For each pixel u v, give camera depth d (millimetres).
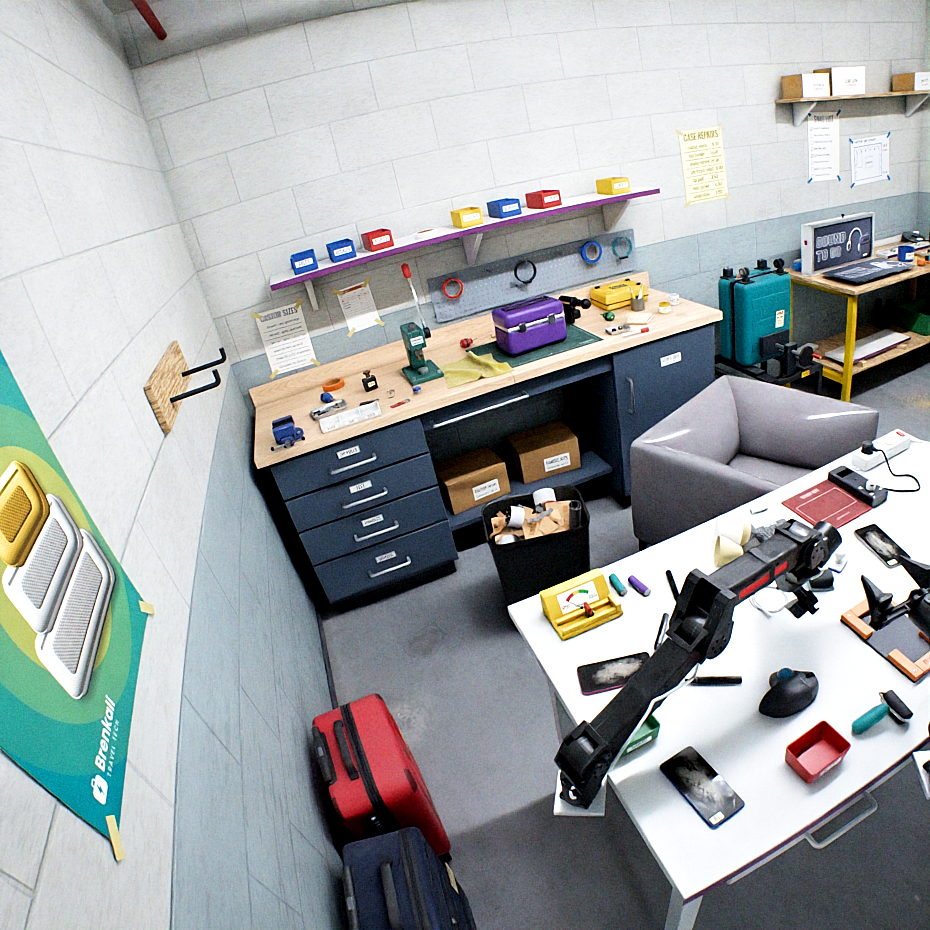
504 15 2223
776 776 824
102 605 712
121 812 552
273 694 1399
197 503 1364
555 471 2872
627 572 1346
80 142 1138
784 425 2066
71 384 836
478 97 2364
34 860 391
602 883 1396
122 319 1187
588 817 1590
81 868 442
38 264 804
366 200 2431
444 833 1479
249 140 2172
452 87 2314
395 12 2101
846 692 914
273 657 1549
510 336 2424
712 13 2447
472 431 3084
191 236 2267
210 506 1474
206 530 1363
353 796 1286
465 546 2911
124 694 676
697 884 712
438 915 1002
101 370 985
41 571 590
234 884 725
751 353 2900
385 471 2349
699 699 1002
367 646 2442
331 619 2637
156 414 1238
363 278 2578
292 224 2380
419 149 2398
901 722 815
